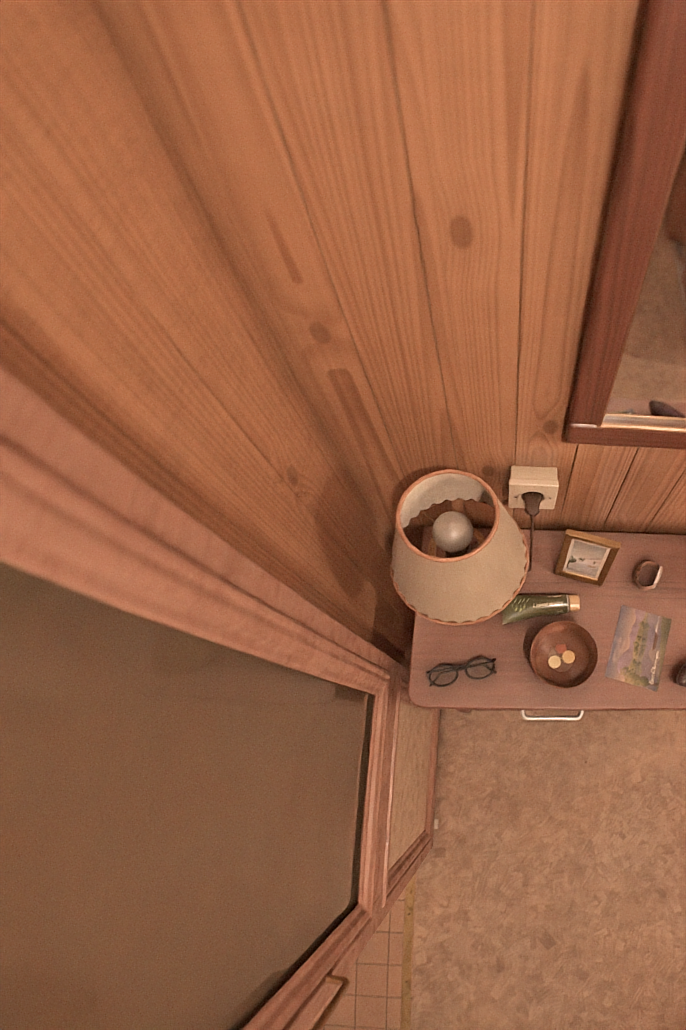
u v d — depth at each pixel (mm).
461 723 1570
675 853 1465
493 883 1403
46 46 181
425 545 930
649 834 1482
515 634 880
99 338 261
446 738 1550
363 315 470
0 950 183
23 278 199
